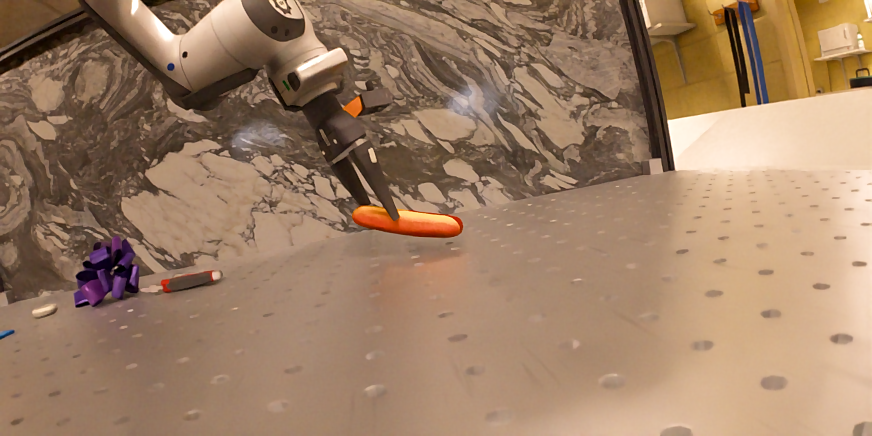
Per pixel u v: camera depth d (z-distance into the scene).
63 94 0.865
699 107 2.027
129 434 0.185
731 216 0.412
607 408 0.157
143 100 0.898
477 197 1.002
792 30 1.340
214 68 0.455
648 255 0.352
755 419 0.116
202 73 0.456
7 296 0.852
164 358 0.310
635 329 0.221
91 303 0.588
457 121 0.984
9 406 0.215
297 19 0.477
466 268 0.451
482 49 0.977
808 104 0.779
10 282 0.879
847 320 0.146
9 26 1.984
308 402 0.213
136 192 0.914
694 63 1.971
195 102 0.473
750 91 1.632
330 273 0.562
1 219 0.862
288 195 0.957
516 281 0.368
